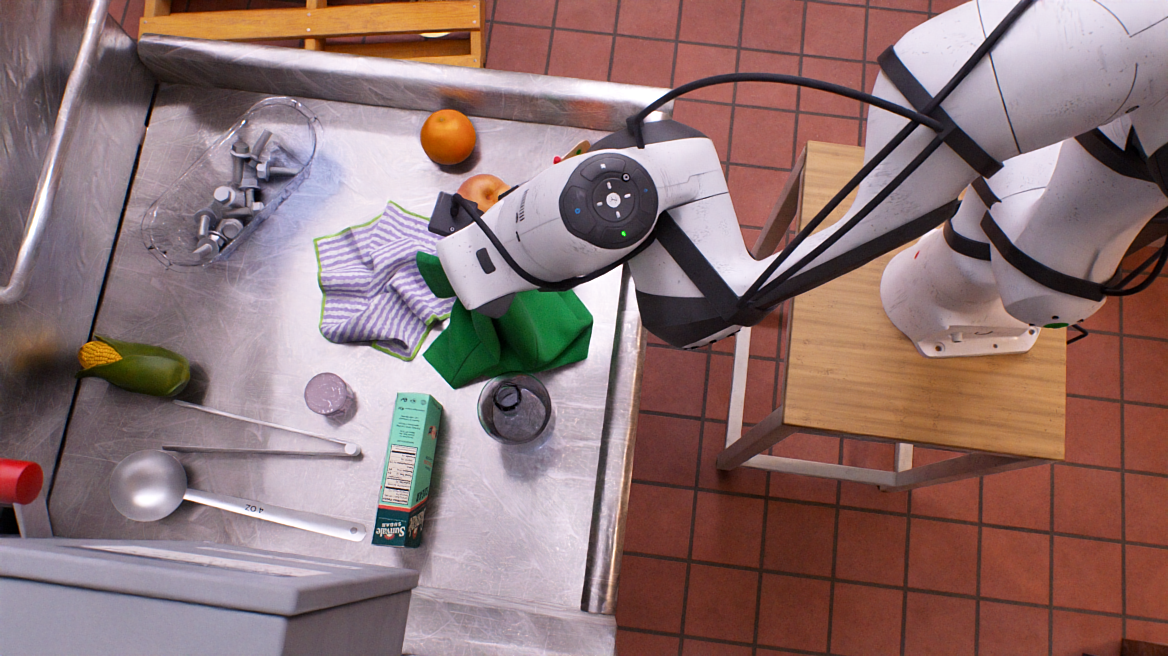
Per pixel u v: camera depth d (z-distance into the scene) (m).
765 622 1.878
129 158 1.182
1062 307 0.879
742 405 1.850
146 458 1.086
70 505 1.095
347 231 1.153
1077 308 0.879
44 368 1.059
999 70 0.565
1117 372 1.994
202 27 2.096
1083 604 1.879
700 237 0.698
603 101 1.140
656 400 1.990
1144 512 1.922
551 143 1.200
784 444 1.964
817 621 1.877
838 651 1.863
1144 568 1.895
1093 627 1.868
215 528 1.086
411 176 1.191
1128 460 1.948
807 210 1.294
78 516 1.091
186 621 0.376
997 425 1.218
